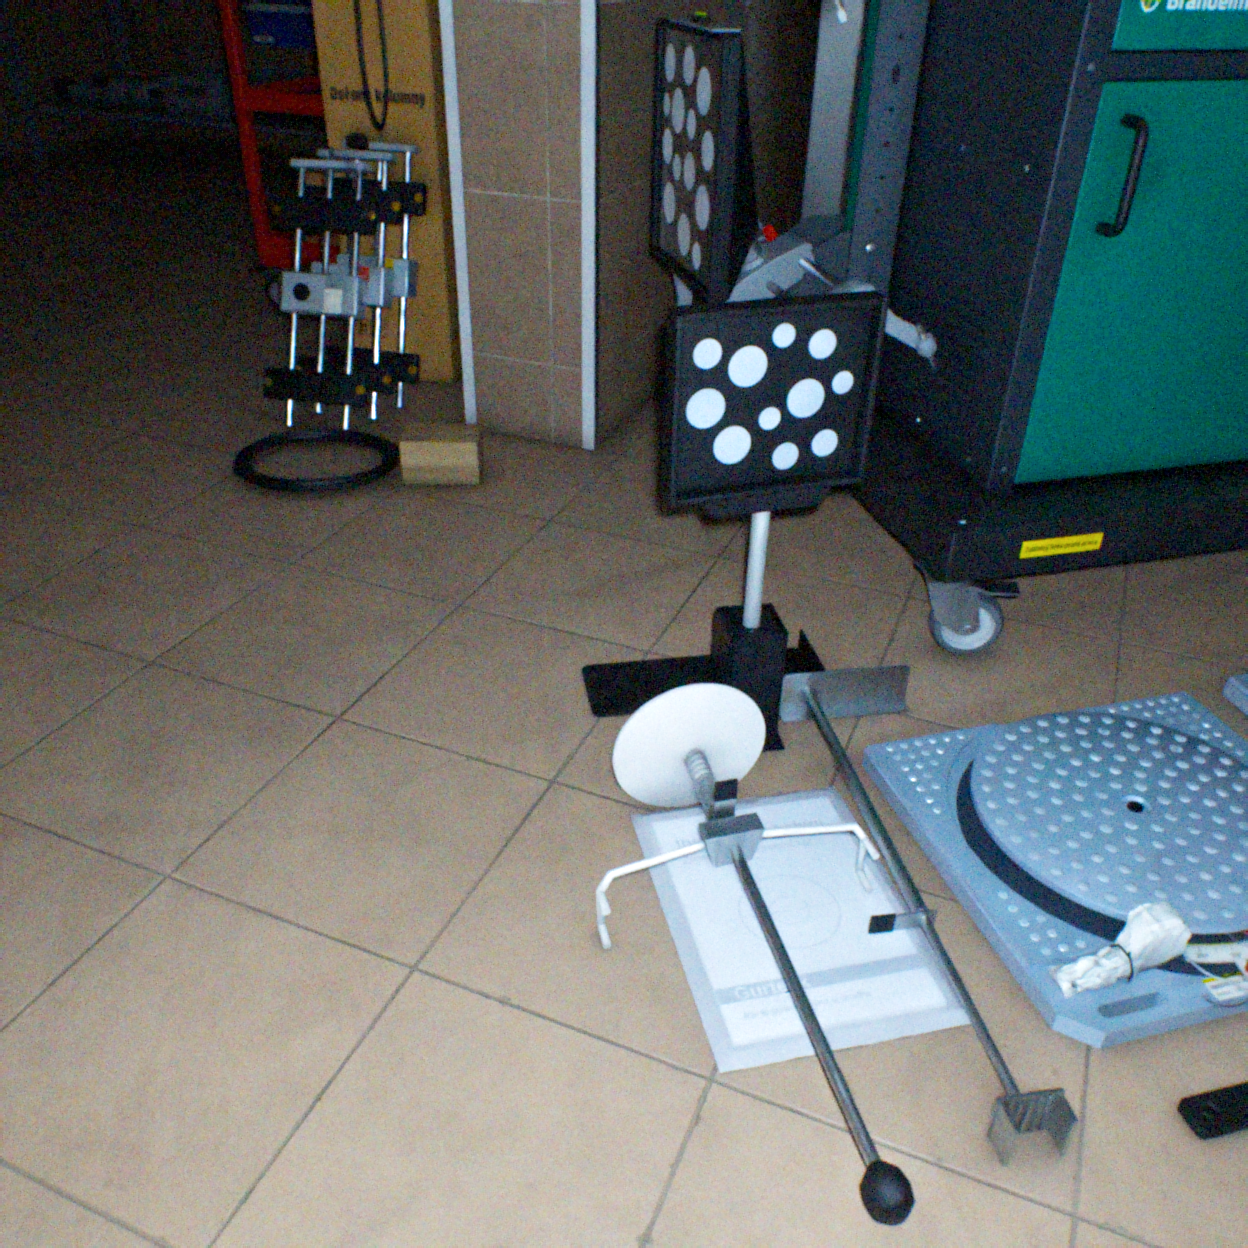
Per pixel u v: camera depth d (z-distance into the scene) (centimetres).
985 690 148.2
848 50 269.2
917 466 157.8
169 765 132.5
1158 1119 94.7
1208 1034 102.1
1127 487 152.8
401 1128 92.9
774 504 121.2
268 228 274.2
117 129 512.1
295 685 146.8
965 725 141.6
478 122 191.4
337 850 120.7
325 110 220.1
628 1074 97.6
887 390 174.0
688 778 124.7
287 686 146.6
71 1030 100.6
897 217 163.2
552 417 214.8
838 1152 91.7
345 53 213.4
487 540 182.3
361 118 219.1
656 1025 102.1
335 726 139.4
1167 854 115.2
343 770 132.2
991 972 107.9
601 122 186.2
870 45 150.9
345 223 213.0
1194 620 164.3
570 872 118.4
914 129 156.8
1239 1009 103.8
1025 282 135.8
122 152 482.9
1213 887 111.2
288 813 125.6
